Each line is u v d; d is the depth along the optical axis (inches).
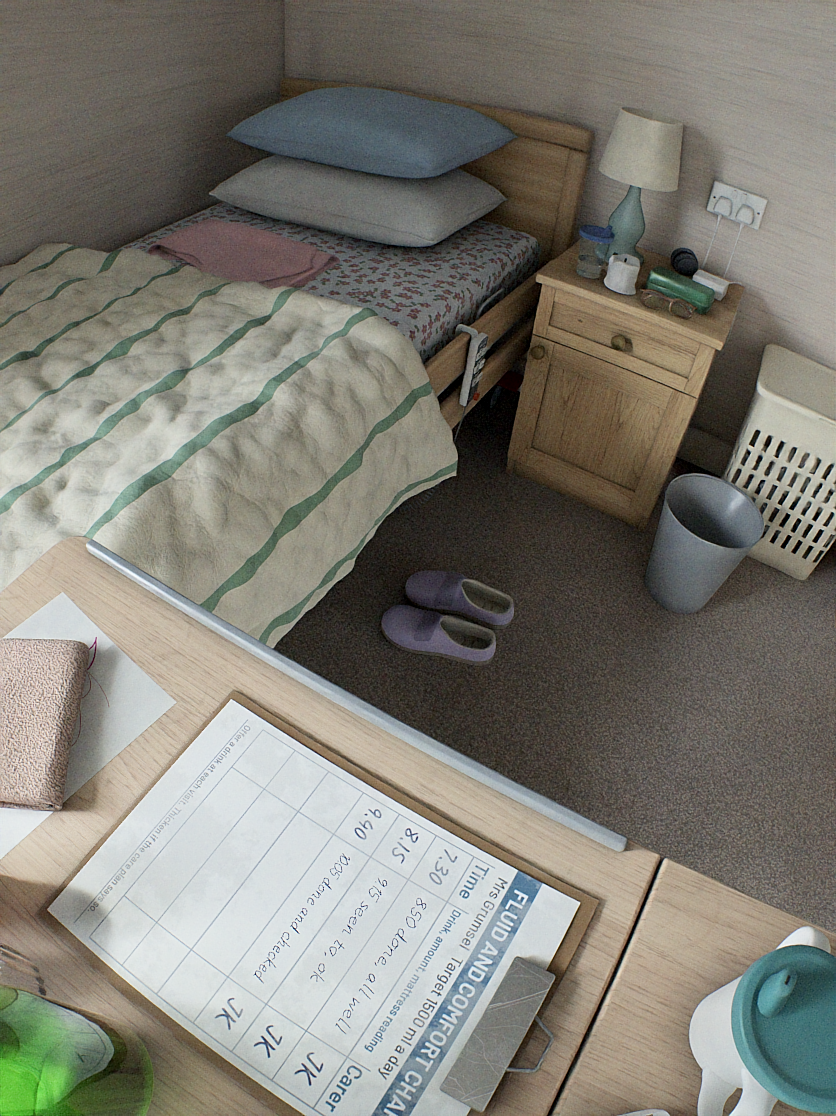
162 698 20.01
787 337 65.18
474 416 83.16
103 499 32.03
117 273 50.18
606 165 55.18
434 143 52.53
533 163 64.71
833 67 46.88
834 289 59.04
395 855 17.37
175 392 39.39
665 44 52.15
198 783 18.16
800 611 66.21
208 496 33.71
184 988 14.35
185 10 55.95
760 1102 11.16
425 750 19.50
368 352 44.06
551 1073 13.81
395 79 67.20
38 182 52.58
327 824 17.78
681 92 54.44
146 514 31.76
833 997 11.99
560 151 62.40
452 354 54.75
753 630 63.95
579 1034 14.49
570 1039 14.40
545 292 58.97
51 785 16.95
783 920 16.55
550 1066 13.93
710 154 57.12
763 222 58.81
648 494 67.37
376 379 42.92
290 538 37.88
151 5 52.71
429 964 15.44
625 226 59.15
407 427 45.88
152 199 66.00
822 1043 11.37
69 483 33.71
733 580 68.34
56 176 53.93
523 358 84.82
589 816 50.10
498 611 62.24
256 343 42.98
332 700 20.47
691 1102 13.34
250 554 35.13
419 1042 14.08
